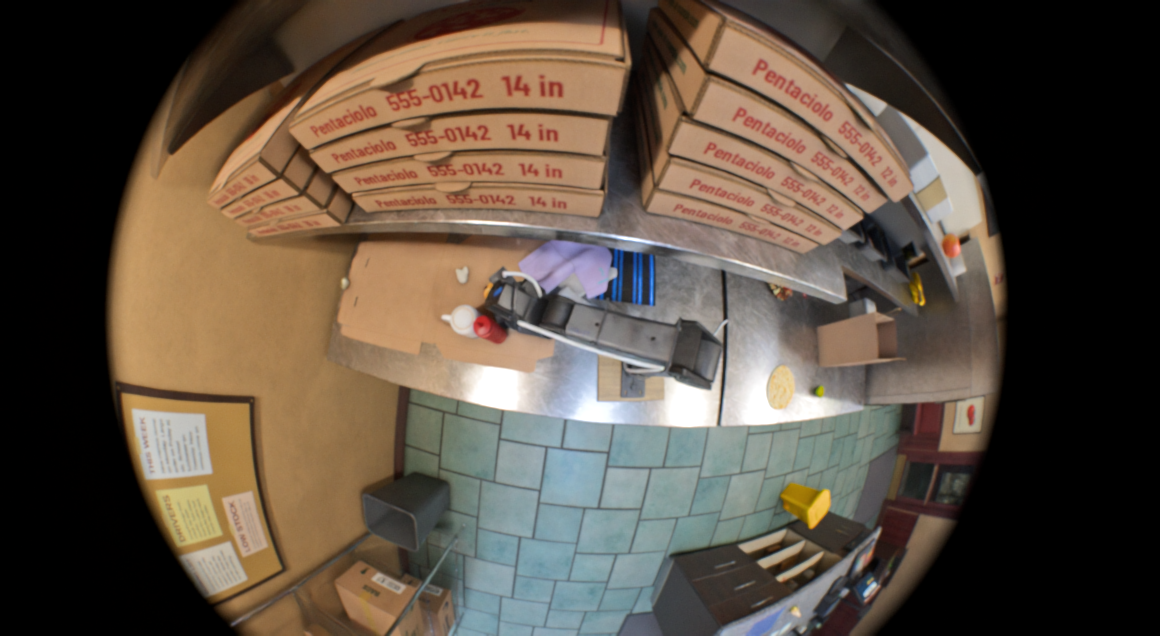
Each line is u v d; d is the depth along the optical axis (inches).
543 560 52.47
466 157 8.79
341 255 34.73
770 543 44.83
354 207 12.85
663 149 8.93
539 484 58.19
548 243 32.98
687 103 6.17
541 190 10.58
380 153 8.09
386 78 4.55
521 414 62.31
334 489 30.72
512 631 43.37
